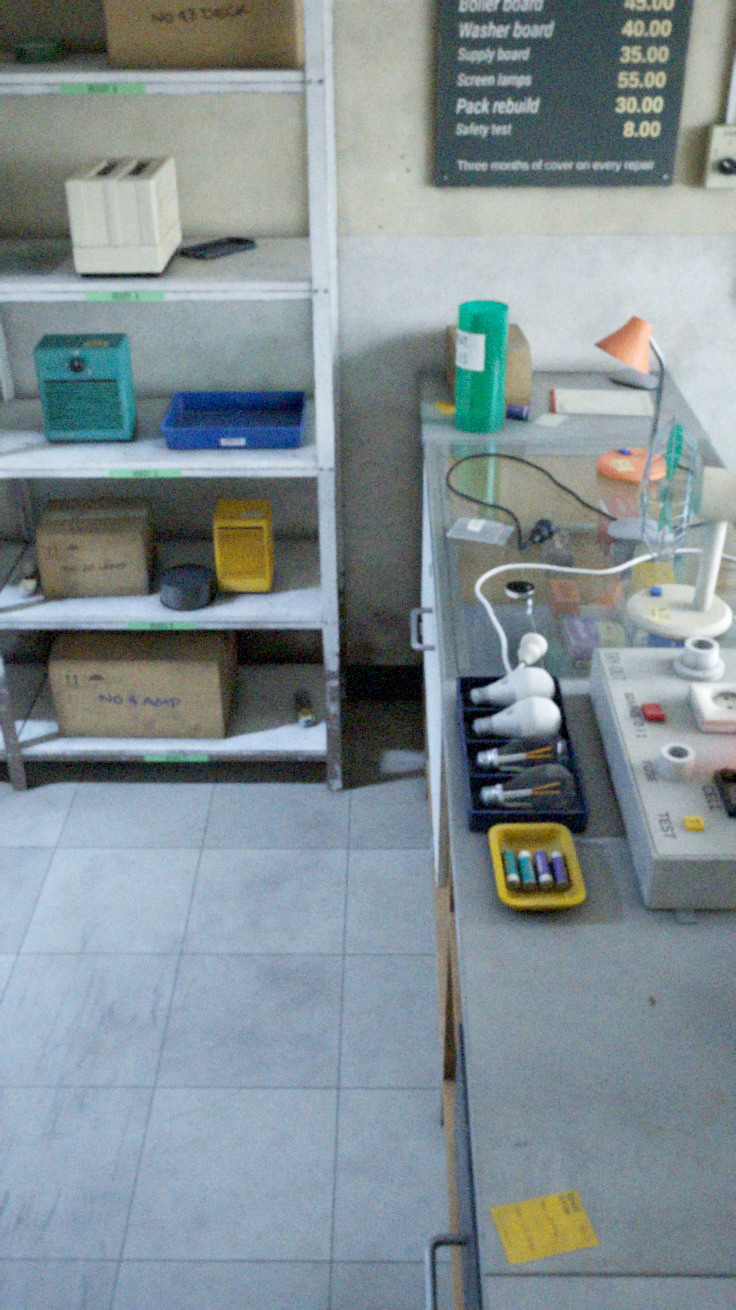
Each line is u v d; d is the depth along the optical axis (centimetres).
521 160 253.6
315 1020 231.0
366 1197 198.8
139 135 253.7
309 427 265.3
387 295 270.2
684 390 280.7
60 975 241.4
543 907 125.5
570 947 122.1
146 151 255.3
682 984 117.7
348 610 311.8
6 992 237.6
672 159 253.2
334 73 247.1
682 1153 101.6
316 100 213.2
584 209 260.3
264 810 285.8
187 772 298.8
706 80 247.0
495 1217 96.6
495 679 160.5
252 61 215.9
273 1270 188.2
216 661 278.5
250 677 313.6
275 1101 215.2
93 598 274.8
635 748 139.2
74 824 281.9
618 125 249.9
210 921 254.1
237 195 259.6
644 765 136.4
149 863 270.0
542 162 253.8
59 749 287.0
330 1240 192.4
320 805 287.3
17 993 237.4
